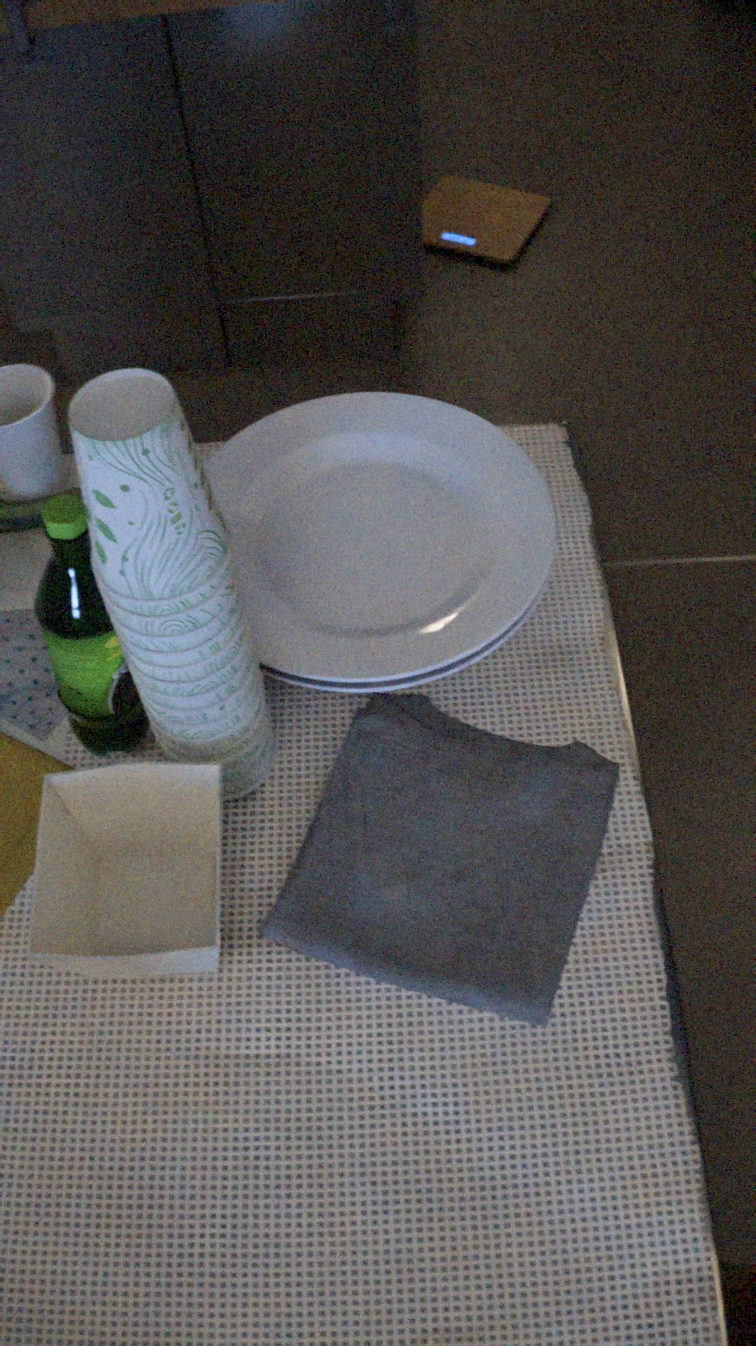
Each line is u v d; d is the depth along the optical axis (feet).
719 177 9.075
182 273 7.235
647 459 7.165
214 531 1.942
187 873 2.466
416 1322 1.914
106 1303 1.957
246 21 5.816
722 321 7.941
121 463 1.720
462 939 2.308
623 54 10.480
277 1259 1.995
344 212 6.892
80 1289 1.973
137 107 6.225
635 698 6.128
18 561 3.040
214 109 6.263
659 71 10.243
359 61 6.043
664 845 5.612
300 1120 2.155
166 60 5.988
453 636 2.644
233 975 2.333
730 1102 4.844
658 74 10.206
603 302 8.125
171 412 1.722
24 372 2.983
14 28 5.421
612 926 2.349
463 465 2.995
